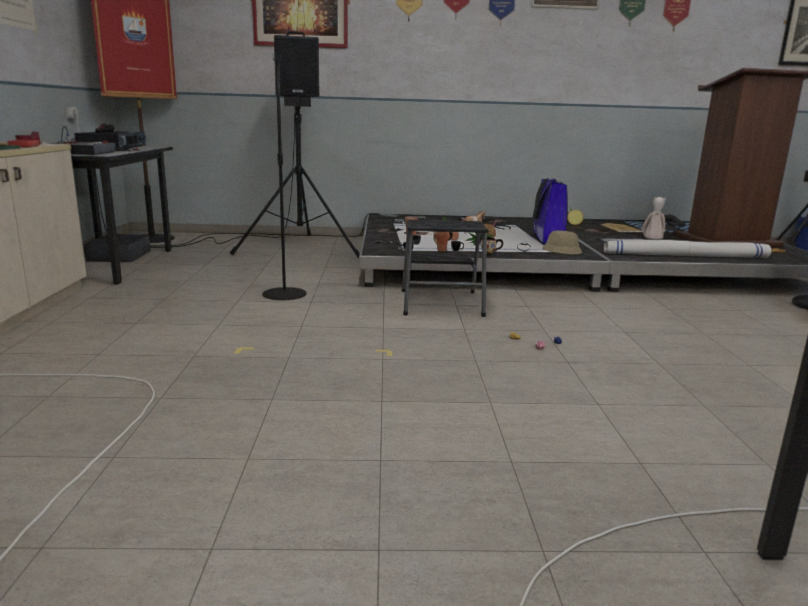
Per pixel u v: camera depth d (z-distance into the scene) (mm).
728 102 3994
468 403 2246
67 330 2852
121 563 1413
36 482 1704
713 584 1401
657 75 4882
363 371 2496
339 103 4887
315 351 2689
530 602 1334
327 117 4916
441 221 3296
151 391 2267
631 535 1558
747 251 3814
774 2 4743
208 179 5039
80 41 4271
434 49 4784
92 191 4292
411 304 3389
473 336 2927
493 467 1842
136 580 1363
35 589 1330
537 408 2222
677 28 4782
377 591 1352
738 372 2595
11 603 1291
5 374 2361
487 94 4894
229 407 2163
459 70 4835
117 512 1589
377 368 2529
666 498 1715
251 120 4909
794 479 1413
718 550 1513
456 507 1649
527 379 2465
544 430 2068
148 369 2456
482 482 1765
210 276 3834
